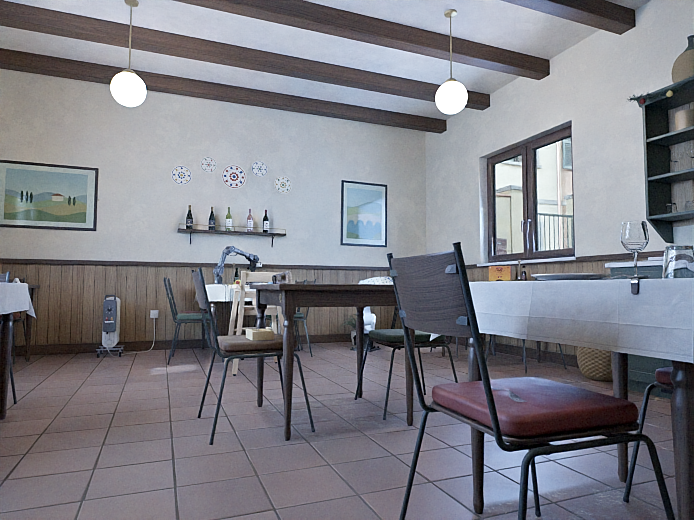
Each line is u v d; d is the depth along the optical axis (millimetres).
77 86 5265
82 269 5186
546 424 1002
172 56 4698
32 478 1777
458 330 1015
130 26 3777
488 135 5599
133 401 2979
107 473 1830
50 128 5144
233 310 4283
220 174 5804
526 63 4613
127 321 5326
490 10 3901
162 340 5441
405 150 6812
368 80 4982
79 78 4856
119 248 5336
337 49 4548
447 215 6362
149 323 5411
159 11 3932
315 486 1717
